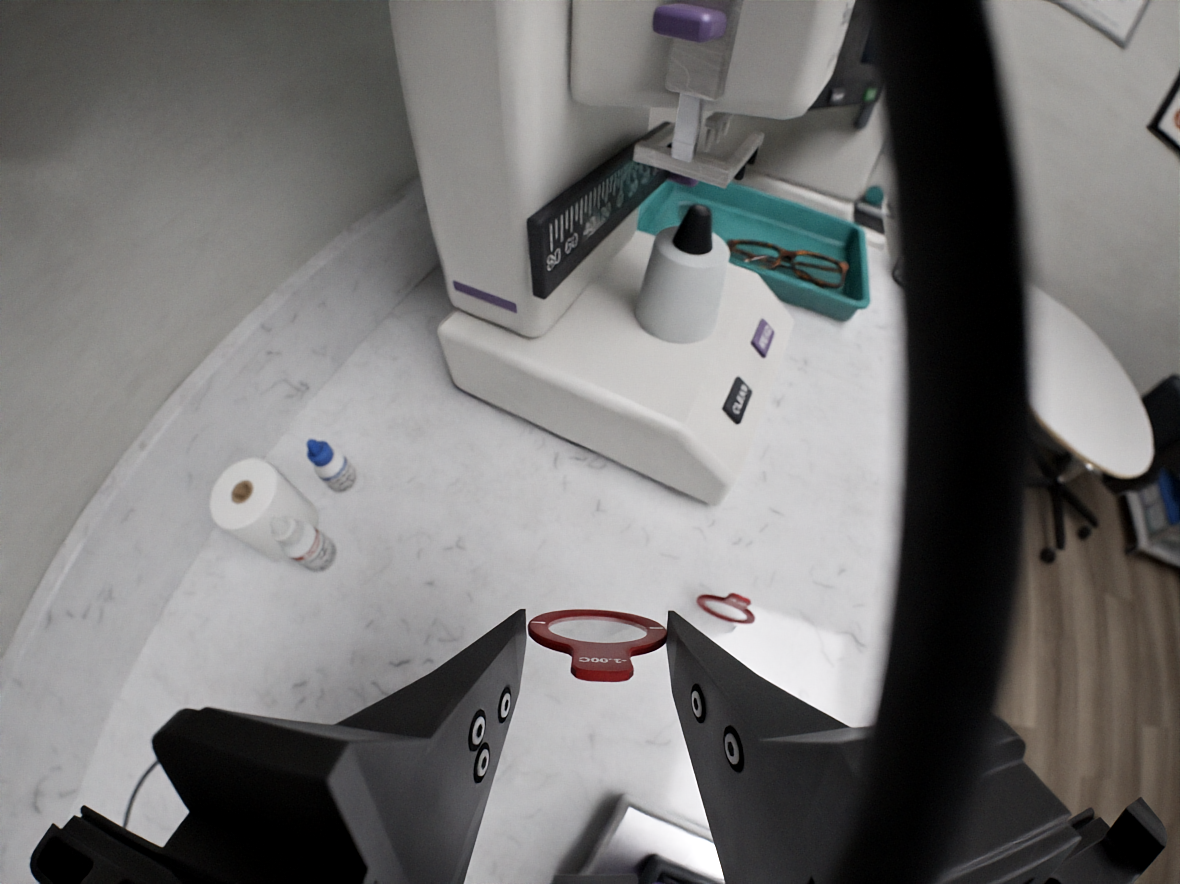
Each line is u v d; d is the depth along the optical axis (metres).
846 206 0.737
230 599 0.242
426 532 0.288
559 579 0.281
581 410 0.287
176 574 0.236
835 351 0.425
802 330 0.436
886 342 0.444
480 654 0.087
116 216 0.151
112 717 0.178
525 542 0.292
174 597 0.234
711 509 0.318
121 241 0.159
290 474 0.298
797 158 0.699
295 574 0.260
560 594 0.276
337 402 0.337
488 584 0.274
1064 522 1.268
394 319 0.393
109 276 0.159
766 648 0.267
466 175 0.200
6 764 0.092
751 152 0.197
